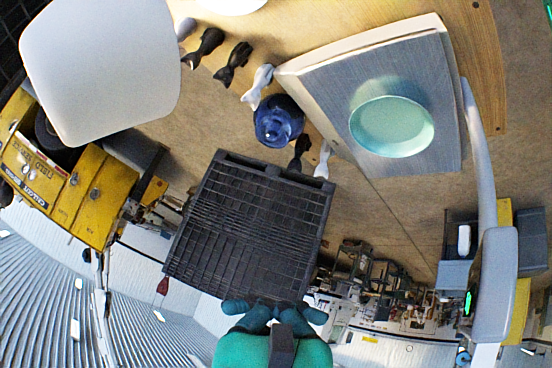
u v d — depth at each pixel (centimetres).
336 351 1214.0
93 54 10.7
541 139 96.4
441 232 284.3
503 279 10.9
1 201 151.5
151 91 16.3
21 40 6.8
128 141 362.0
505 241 12.3
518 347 477.5
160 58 14.6
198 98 201.5
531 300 577.7
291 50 42.5
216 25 41.0
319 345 14.1
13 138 170.6
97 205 246.8
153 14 12.2
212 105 205.2
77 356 283.9
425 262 440.9
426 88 28.5
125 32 11.5
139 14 11.5
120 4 10.3
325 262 748.0
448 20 25.2
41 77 8.5
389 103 33.2
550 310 338.1
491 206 19.9
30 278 422.1
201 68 166.3
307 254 227.7
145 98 16.4
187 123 246.5
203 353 787.9
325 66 32.1
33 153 196.0
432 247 346.8
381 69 29.0
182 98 208.0
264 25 38.8
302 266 221.8
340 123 41.7
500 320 9.2
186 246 223.2
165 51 14.5
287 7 34.2
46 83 8.9
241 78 53.3
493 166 144.5
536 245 135.8
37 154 200.5
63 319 391.1
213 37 40.5
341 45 33.9
